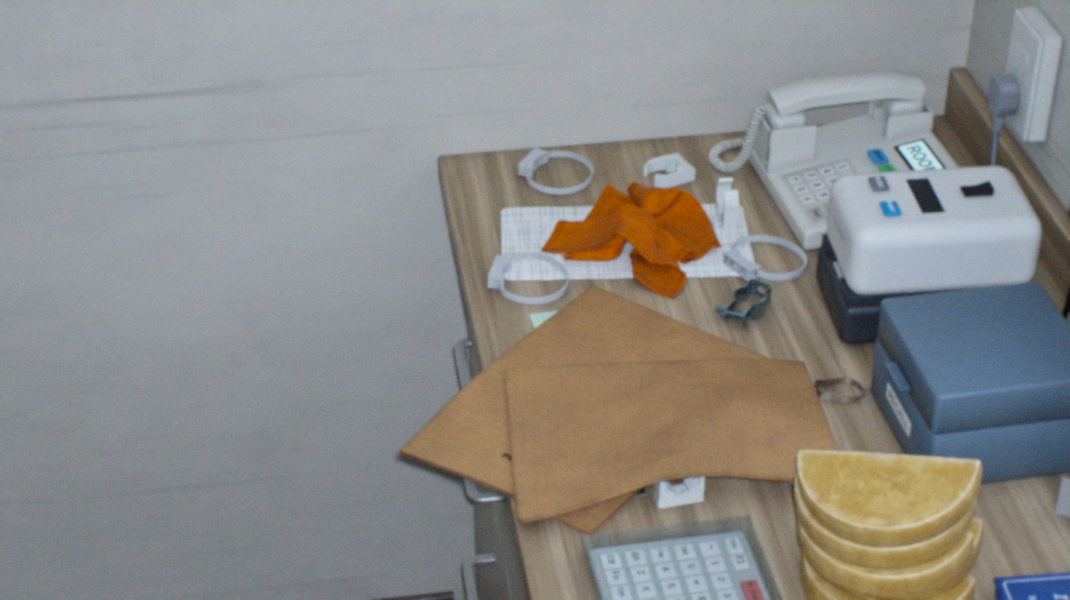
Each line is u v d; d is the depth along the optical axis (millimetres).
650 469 1585
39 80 1977
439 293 2205
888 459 1441
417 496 2375
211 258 2132
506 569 2021
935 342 1630
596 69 2066
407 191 2120
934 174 1808
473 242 1950
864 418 1710
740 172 2060
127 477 2291
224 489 2324
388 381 2267
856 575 1442
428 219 2145
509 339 1812
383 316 2212
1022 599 1494
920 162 1982
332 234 2137
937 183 1795
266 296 2172
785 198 1975
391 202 2125
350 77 2028
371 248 2156
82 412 2227
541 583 1539
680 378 1736
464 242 1951
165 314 2166
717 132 2135
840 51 2098
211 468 2302
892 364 1655
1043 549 1567
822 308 1850
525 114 2085
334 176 2095
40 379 2192
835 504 1425
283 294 2174
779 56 2091
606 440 1656
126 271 2125
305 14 1979
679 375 1741
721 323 1831
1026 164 1953
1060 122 1884
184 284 2146
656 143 2112
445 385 2282
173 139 2040
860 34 2090
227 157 2062
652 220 1914
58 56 1965
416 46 2019
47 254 2098
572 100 2084
